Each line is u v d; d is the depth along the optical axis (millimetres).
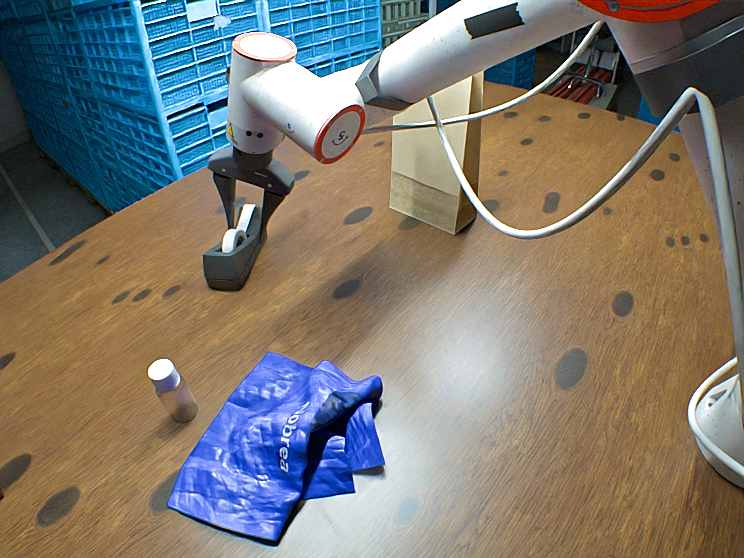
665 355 543
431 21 422
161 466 448
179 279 705
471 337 590
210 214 860
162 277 710
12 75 2791
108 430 481
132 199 1838
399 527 399
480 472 441
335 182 938
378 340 592
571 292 650
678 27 161
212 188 946
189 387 536
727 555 334
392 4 2216
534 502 410
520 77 3268
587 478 424
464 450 463
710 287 643
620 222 795
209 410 509
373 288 673
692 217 809
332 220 822
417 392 525
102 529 383
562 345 571
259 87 477
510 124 1183
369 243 762
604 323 597
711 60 155
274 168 619
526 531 387
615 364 539
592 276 677
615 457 439
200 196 921
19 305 663
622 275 676
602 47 5581
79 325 624
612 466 431
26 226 2447
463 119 574
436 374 545
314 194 901
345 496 427
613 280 667
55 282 711
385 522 404
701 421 438
